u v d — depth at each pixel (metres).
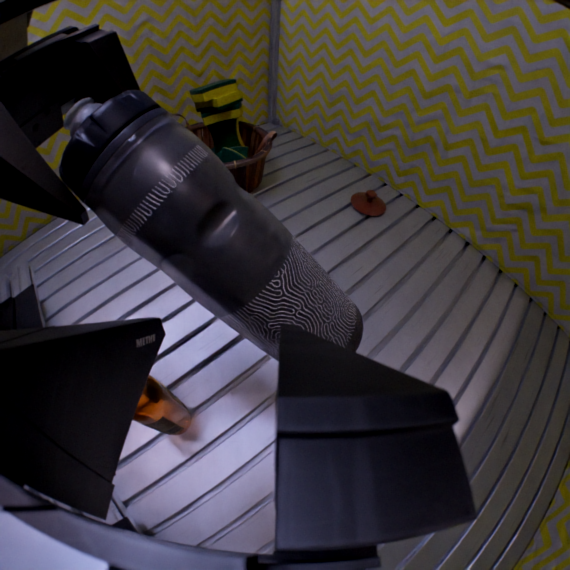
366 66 0.514
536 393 0.374
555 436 0.322
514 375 0.397
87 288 0.462
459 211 0.559
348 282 0.497
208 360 0.414
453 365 0.411
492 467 0.310
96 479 0.064
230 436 0.345
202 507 0.286
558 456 0.299
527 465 0.302
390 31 0.415
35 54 0.089
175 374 0.388
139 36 0.419
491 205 0.486
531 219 0.424
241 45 0.594
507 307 0.489
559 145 0.304
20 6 0.058
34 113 0.122
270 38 0.621
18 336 0.051
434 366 0.410
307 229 0.575
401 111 0.528
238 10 0.504
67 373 0.059
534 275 0.470
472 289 0.502
